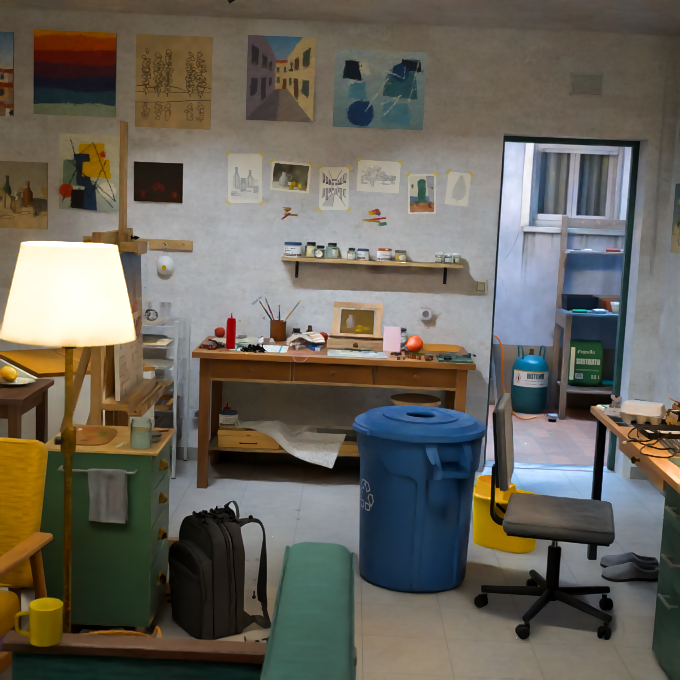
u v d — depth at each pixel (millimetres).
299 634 2022
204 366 6100
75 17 6494
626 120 6529
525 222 8895
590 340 8745
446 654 4081
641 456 4273
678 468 4021
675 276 6411
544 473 6873
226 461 6837
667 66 6476
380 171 6590
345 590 2285
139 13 6476
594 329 9014
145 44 6491
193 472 6539
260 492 6167
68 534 2974
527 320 9011
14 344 6768
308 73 6500
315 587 2266
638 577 4967
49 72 6521
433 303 6696
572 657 4102
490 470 6891
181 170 6589
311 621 2085
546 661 4056
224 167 6601
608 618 4274
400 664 3977
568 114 6529
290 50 6483
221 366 6104
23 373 5394
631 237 6817
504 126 6544
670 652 3893
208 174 6608
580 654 4132
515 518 4308
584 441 7850
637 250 6686
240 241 6661
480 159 6573
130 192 6630
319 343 6396
